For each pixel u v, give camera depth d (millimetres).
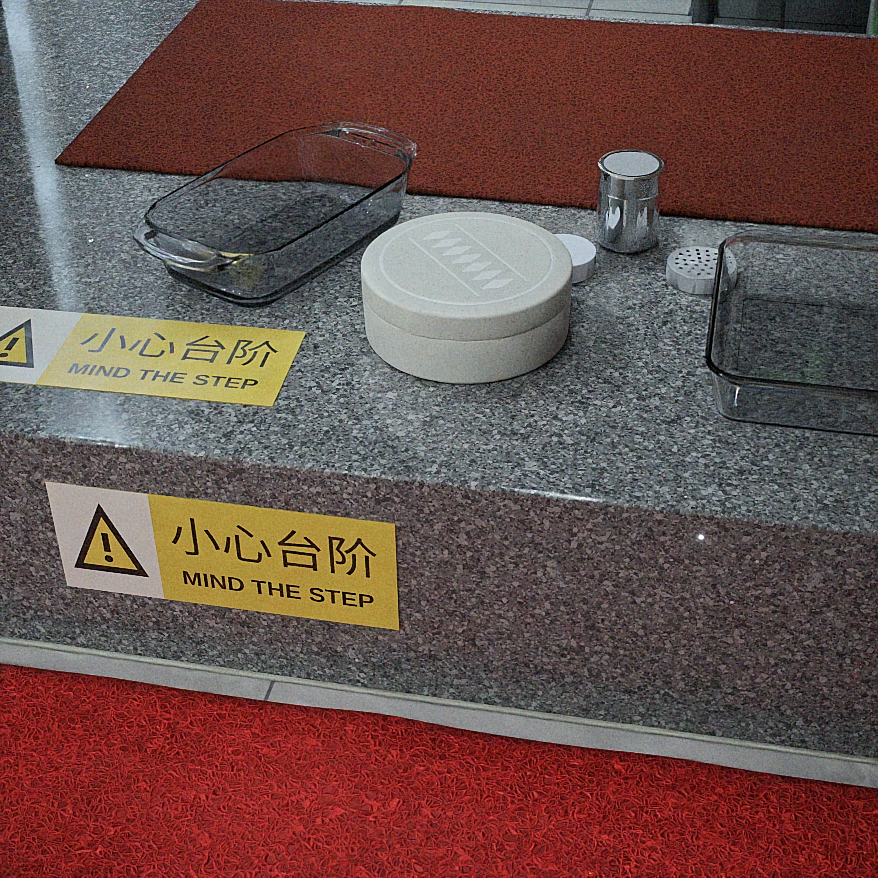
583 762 1138
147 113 1557
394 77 1620
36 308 1263
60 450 1122
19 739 1162
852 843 1074
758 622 1084
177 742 1159
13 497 1161
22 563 1202
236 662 1220
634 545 1066
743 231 1353
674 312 1245
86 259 1328
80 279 1300
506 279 1163
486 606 1128
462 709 1191
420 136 1504
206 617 1196
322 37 1716
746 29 1735
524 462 1084
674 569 1071
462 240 1213
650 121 1526
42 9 1815
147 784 1126
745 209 1374
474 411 1136
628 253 1324
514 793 1115
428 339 1142
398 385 1165
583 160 1458
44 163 1481
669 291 1271
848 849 1070
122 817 1101
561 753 1145
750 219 1363
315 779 1128
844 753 1143
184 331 1229
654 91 1582
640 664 1132
